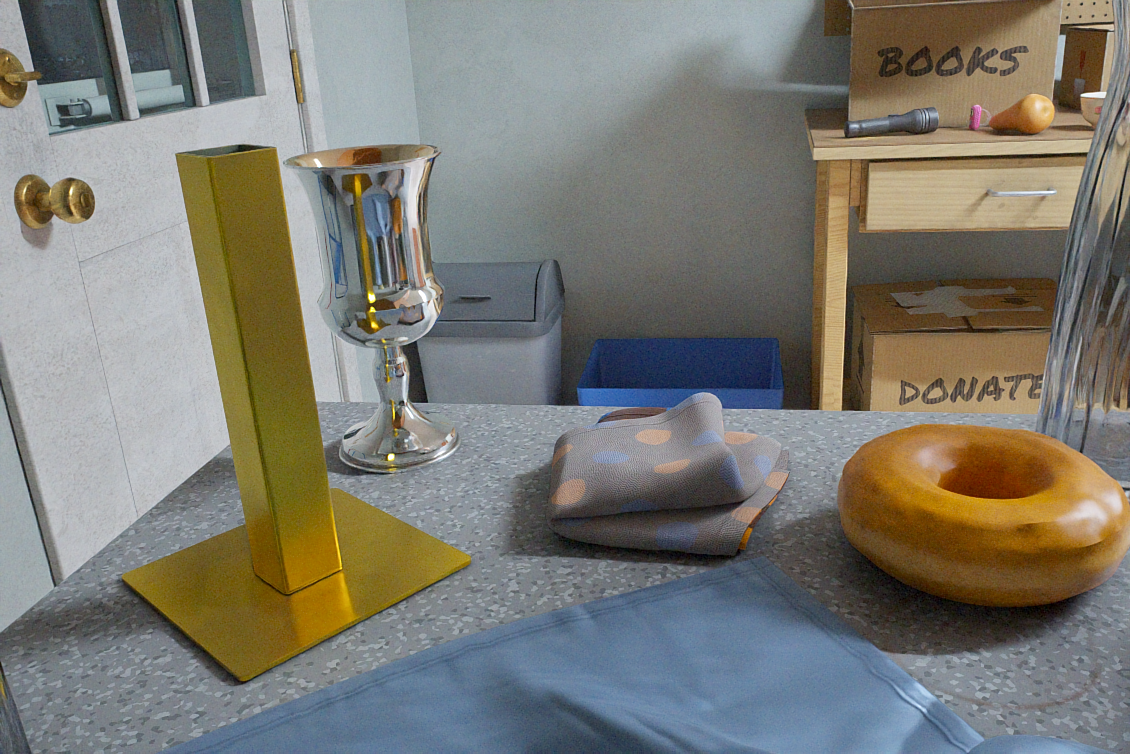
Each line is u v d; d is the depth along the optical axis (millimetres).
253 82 1776
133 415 1425
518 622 354
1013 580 329
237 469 374
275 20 1806
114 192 1369
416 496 454
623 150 2459
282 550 370
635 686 317
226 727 310
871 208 1808
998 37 1819
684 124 2410
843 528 373
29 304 1189
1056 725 291
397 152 486
